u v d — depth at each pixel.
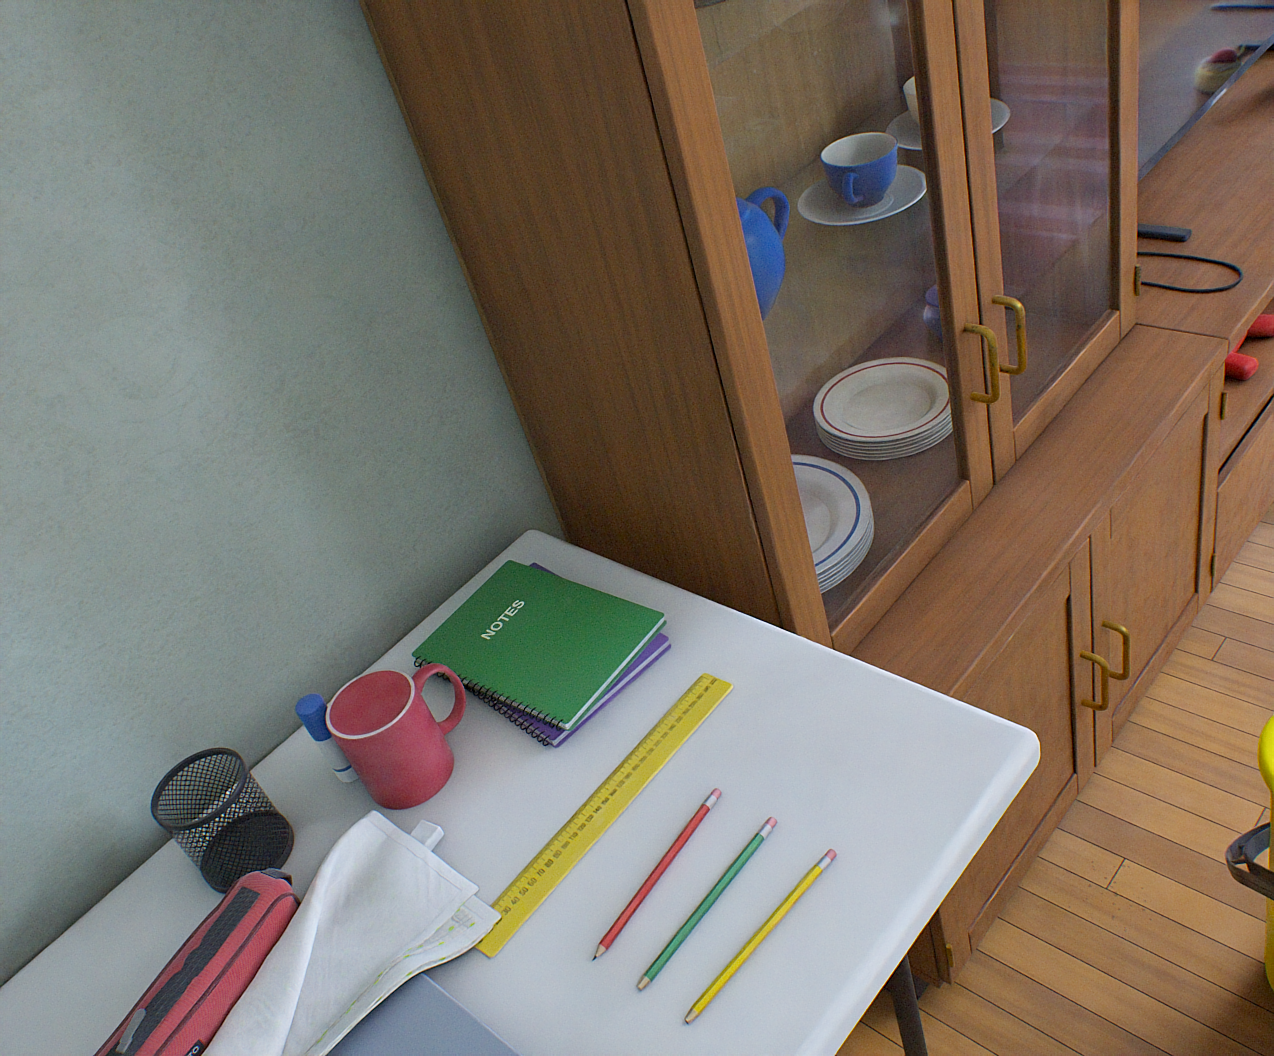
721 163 0.922
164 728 1.088
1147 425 1.467
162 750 1.092
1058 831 1.705
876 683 1.020
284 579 1.138
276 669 1.160
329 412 1.123
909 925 0.851
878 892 0.867
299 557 1.143
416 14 0.985
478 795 1.035
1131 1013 1.487
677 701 1.058
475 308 1.216
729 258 0.961
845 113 1.560
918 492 1.478
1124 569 1.529
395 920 0.949
